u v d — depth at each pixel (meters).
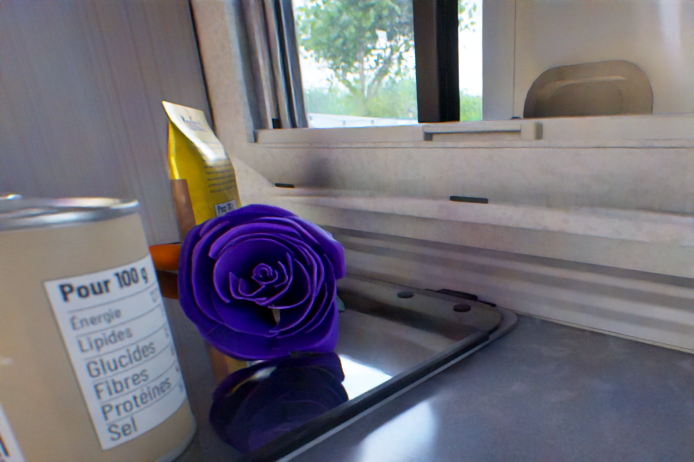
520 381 0.294
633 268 0.405
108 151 0.618
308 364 0.292
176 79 0.666
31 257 0.149
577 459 0.220
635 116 0.341
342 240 0.574
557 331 0.375
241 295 0.283
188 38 0.668
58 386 0.162
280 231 0.281
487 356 0.330
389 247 0.530
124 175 0.638
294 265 0.295
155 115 0.654
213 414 0.236
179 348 0.314
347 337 0.333
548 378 0.298
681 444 0.232
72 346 0.162
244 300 0.309
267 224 0.277
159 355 0.193
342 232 0.583
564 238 0.434
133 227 0.180
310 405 0.245
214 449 0.209
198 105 0.696
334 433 0.240
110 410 0.175
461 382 0.293
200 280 0.277
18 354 0.154
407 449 0.227
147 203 0.667
